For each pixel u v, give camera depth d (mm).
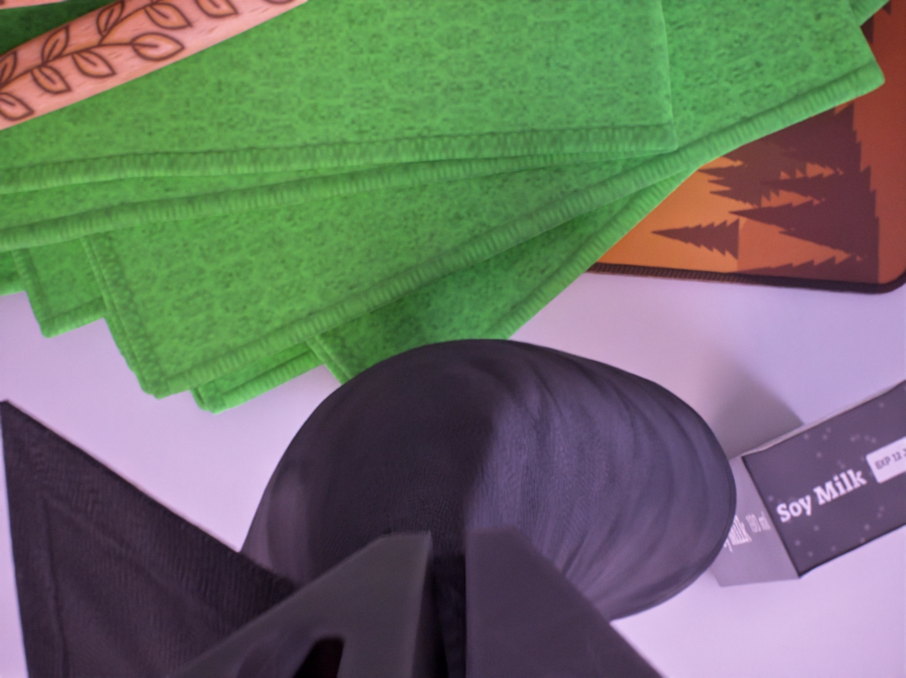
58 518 179
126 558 169
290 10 494
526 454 191
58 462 175
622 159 500
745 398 530
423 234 495
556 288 508
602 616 123
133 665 178
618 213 512
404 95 492
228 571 153
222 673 110
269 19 494
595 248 510
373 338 503
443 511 144
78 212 491
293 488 282
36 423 178
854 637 519
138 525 165
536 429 208
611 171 499
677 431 357
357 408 243
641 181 499
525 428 199
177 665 169
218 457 521
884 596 521
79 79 476
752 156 540
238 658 112
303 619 117
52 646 192
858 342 535
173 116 490
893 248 537
